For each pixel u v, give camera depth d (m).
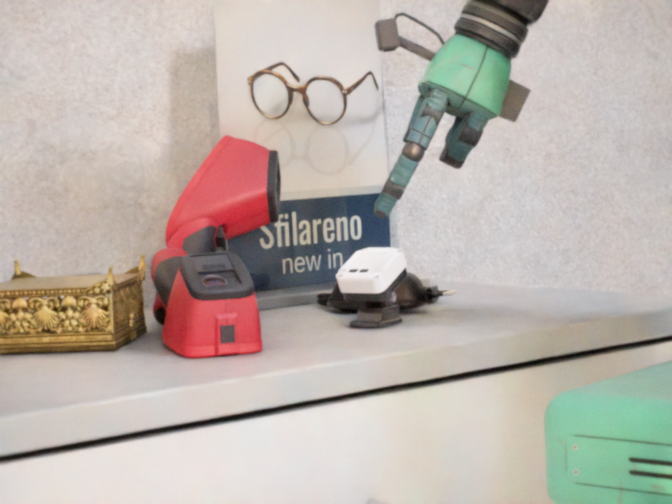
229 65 1.508
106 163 1.531
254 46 1.525
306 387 1.102
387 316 1.315
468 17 1.295
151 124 1.561
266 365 1.119
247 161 1.443
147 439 1.031
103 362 1.176
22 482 0.975
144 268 1.338
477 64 1.270
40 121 1.484
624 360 1.325
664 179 2.055
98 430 0.998
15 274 1.347
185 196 1.417
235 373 1.088
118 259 1.542
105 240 1.533
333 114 1.593
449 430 1.200
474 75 1.269
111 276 1.227
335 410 1.130
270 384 1.083
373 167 1.624
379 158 1.629
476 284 1.630
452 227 1.821
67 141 1.503
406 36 1.768
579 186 1.954
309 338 1.258
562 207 1.936
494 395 1.229
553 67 1.918
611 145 1.989
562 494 0.990
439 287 1.617
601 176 1.979
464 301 1.474
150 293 1.567
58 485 0.991
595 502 0.975
